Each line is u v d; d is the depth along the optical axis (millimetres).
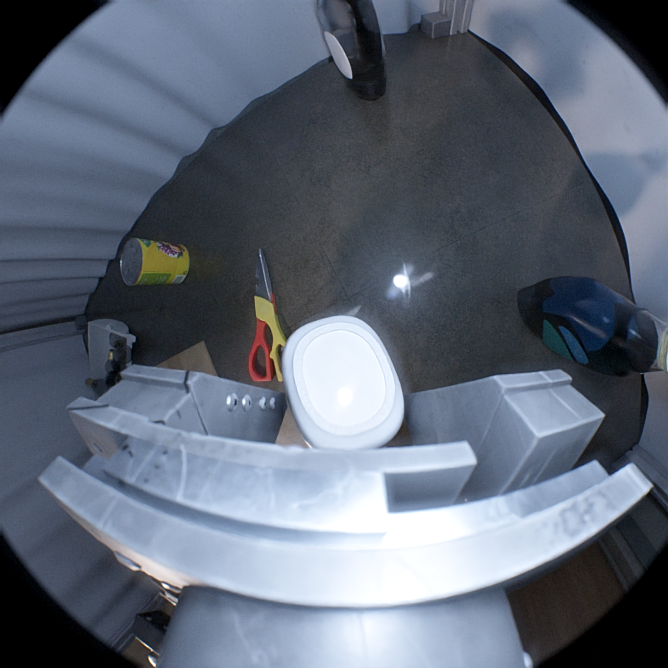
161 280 327
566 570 271
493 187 241
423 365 300
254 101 375
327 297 317
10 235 153
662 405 156
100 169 228
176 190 357
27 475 207
